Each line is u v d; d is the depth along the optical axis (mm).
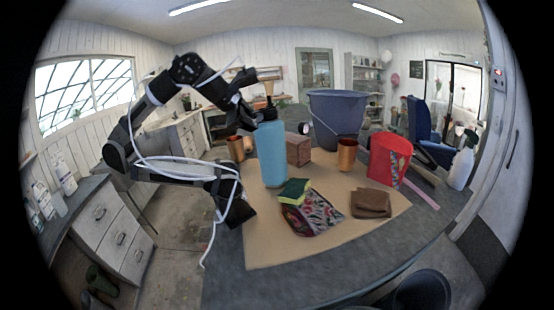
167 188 1970
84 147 703
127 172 231
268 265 265
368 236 289
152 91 212
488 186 331
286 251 294
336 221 342
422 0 676
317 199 416
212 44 2754
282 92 3380
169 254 1003
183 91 3093
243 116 321
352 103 531
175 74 213
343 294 183
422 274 368
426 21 1144
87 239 317
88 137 763
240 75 284
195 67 225
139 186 1561
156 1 833
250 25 2563
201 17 1717
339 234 314
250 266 264
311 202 409
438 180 345
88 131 761
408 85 2603
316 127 695
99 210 513
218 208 360
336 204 405
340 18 2198
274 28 2791
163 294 626
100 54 727
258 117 410
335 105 564
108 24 629
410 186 399
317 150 726
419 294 345
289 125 1139
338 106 561
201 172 321
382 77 3368
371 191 400
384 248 247
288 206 408
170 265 900
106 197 615
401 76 2734
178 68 210
